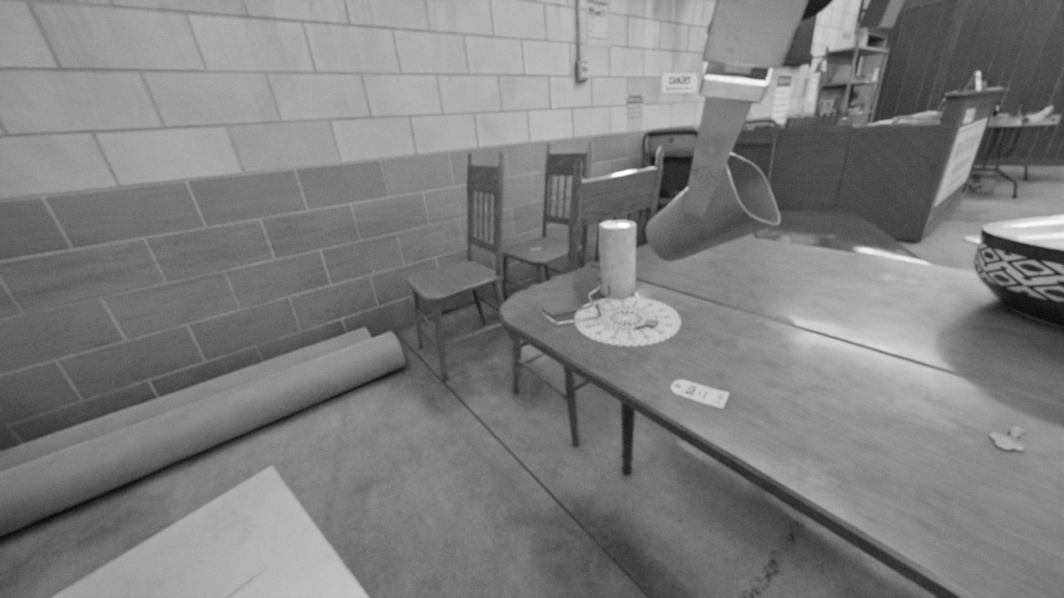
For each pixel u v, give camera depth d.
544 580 0.989
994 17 5.532
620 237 0.750
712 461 1.287
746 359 0.572
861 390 0.490
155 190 1.548
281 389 1.612
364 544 1.118
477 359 1.993
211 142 1.612
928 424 0.431
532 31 2.392
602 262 0.794
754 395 0.499
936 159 2.812
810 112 5.290
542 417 1.551
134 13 1.396
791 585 0.934
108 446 1.338
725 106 0.226
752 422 0.457
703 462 1.286
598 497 1.197
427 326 2.393
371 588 1.005
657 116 3.329
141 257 1.572
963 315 0.634
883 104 6.709
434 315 1.738
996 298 0.657
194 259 1.676
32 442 1.414
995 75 5.676
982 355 0.534
